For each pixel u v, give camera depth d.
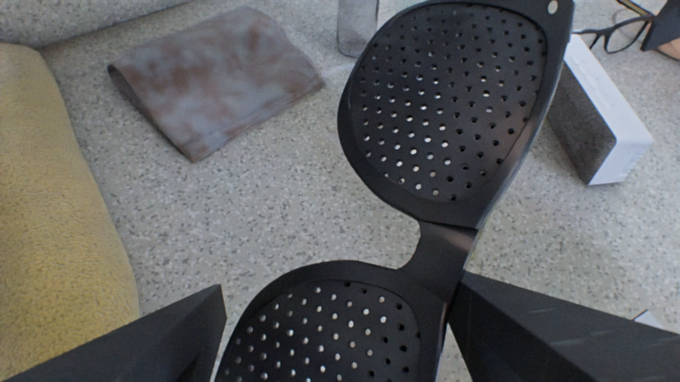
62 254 0.316
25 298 0.292
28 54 0.467
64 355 0.080
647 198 0.435
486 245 0.394
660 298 0.376
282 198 0.409
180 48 0.473
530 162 0.451
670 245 0.406
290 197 0.410
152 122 0.451
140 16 0.543
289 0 0.582
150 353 0.081
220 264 0.369
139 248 0.373
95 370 0.074
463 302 0.106
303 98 0.481
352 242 0.388
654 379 0.060
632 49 0.569
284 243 0.384
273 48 0.517
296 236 0.388
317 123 0.464
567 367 0.067
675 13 0.132
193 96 0.463
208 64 0.481
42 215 0.332
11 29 0.474
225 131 0.440
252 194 0.410
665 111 0.507
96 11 0.511
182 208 0.397
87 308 0.301
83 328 0.292
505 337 0.087
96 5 0.507
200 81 0.473
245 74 0.486
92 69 0.489
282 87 0.475
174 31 0.533
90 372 0.074
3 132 0.374
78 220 0.344
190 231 0.385
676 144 0.478
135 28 0.532
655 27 0.132
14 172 0.350
